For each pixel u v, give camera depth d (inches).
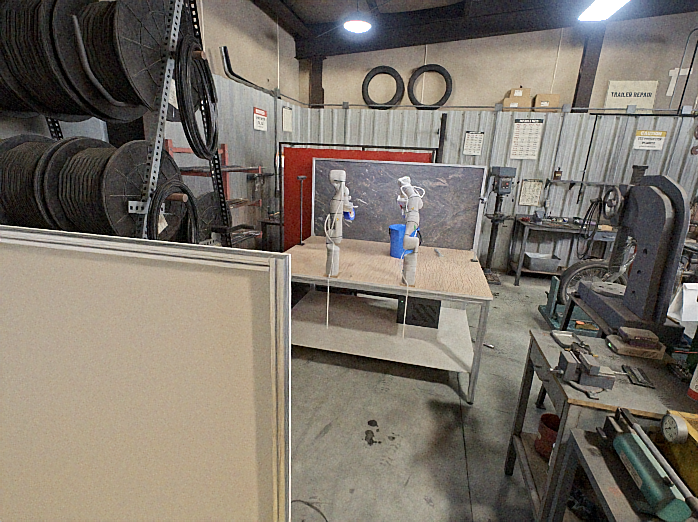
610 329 72.82
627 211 79.48
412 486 77.97
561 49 201.72
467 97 218.20
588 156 204.54
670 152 196.86
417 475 80.73
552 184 213.95
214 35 147.81
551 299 148.54
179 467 24.45
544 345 67.22
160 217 62.81
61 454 26.60
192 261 19.07
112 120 65.61
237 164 164.59
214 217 78.97
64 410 25.29
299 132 231.68
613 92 199.89
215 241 79.20
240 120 163.32
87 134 90.40
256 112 174.04
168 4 59.88
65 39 54.71
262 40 186.26
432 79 220.13
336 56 229.08
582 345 63.36
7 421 26.86
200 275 20.12
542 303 183.87
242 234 151.34
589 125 203.07
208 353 21.43
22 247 22.19
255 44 179.75
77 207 55.60
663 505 37.96
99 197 53.90
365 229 151.06
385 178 143.73
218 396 22.14
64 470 27.01
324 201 152.09
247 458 22.99
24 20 55.47
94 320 22.56
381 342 118.91
